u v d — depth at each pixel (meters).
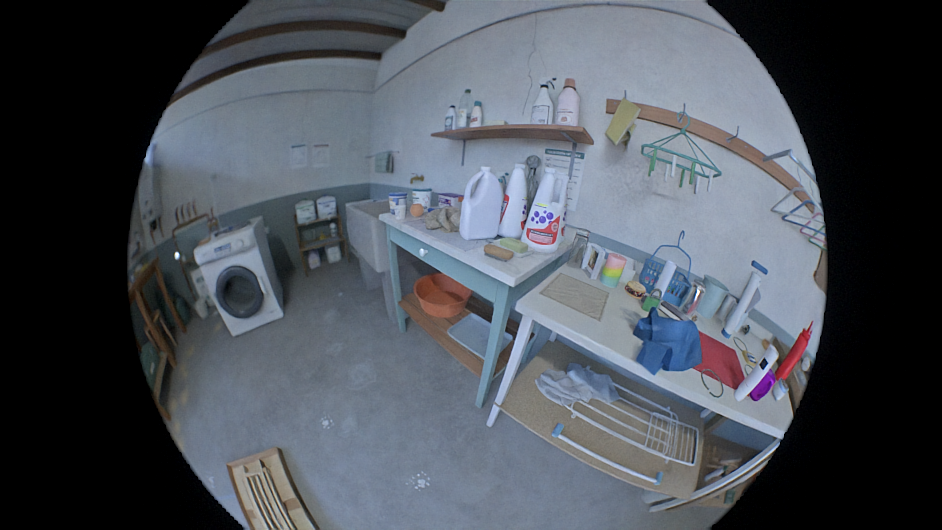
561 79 0.650
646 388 0.729
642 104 0.465
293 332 1.159
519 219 0.768
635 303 0.504
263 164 1.236
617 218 0.731
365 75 1.598
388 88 1.572
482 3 0.612
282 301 1.367
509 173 1.029
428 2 0.661
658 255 0.640
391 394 0.960
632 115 0.430
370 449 0.643
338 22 0.617
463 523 0.386
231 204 1.065
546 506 0.449
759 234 0.252
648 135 0.518
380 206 1.682
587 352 0.990
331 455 0.539
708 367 0.244
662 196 0.566
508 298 0.613
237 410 0.428
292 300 1.475
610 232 0.770
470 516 0.422
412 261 1.388
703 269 0.497
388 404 0.899
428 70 1.144
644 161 0.572
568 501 0.453
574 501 0.446
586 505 0.408
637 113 0.409
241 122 0.771
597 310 0.465
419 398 0.972
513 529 0.356
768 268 0.226
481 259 0.608
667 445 0.402
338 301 1.609
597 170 0.725
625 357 0.322
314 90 1.258
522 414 0.685
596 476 0.544
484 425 0.867
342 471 0.488
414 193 1.071
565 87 0.581
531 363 0.936
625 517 0.263
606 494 0.432
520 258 0.644
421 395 0.992
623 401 0.690
